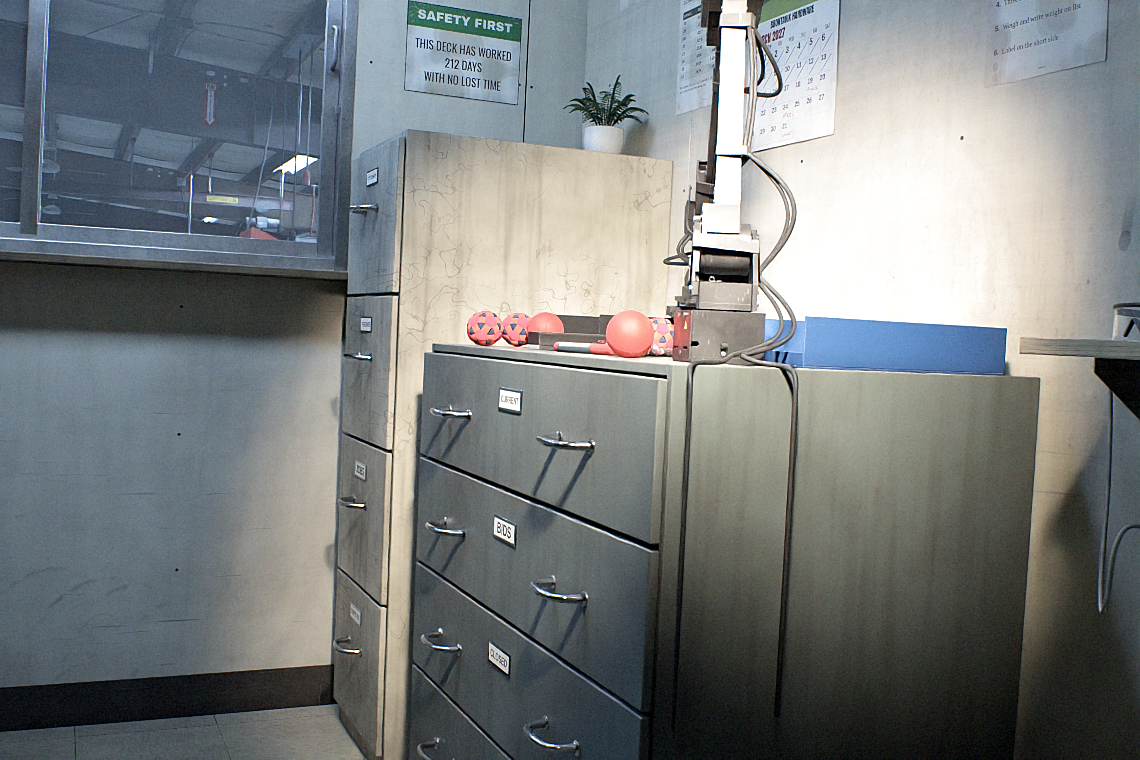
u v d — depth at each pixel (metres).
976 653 1.498
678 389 1.279
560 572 1.501
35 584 2.415
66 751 2.315
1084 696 1.440
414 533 2.258
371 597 2.326
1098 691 1.420
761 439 1.331
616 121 2.537
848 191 1.912
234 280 2.559
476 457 1.809
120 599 2.492
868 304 1.858
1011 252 1.577
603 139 2.500
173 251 2.496
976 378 1.469
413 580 2.262
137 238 2.491
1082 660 1.445
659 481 1.279
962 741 1.497
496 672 1.706
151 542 2.514
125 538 2.490
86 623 2.464
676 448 1.282
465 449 1.858
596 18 2.839
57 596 2.436
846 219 1.915
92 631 2.470
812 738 1.389
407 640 2.264
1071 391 1.475
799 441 1.354
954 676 1.483
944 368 1.471
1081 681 1.445
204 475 2.555
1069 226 1.484
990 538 1.496
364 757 2.382
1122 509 1.397
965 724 1.497
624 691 1.325
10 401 2.375
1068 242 1.485
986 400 1.479
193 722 2.531
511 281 2.316
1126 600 1.387
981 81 1.634
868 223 1.862
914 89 1.766
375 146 2.429
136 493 2.495
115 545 2.482
